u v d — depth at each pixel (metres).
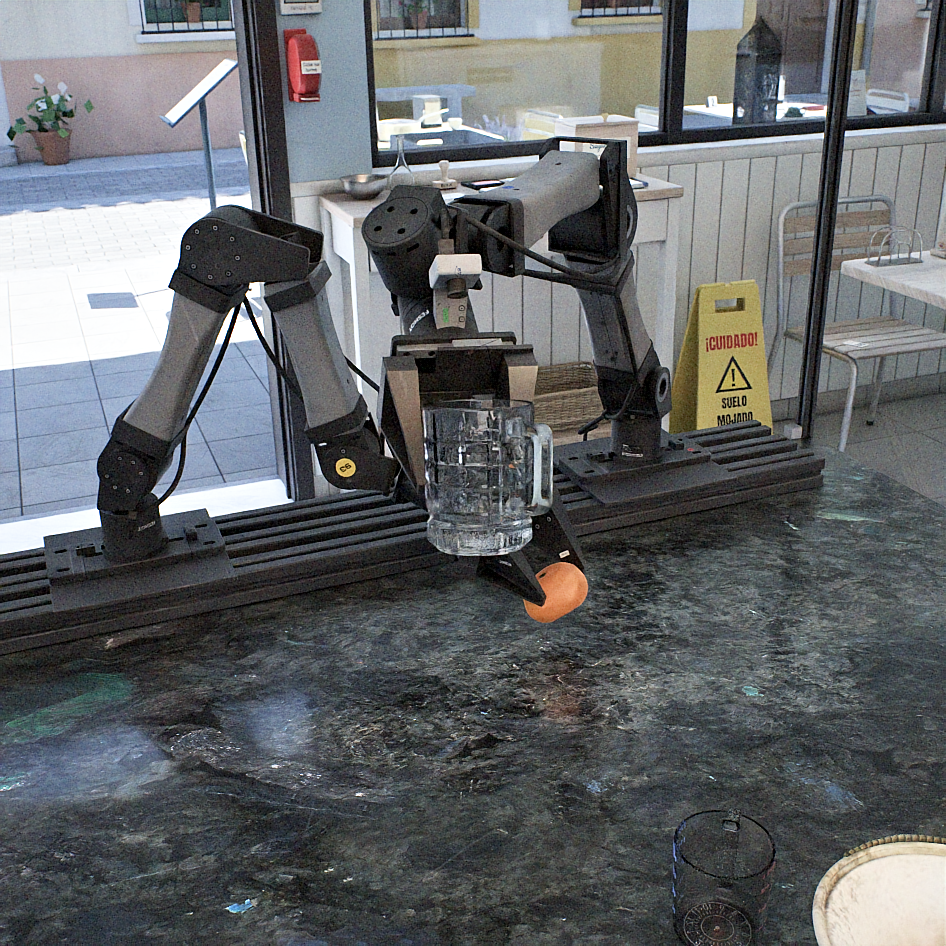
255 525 1.378
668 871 0.889
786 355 3.973
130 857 0.915
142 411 1.186
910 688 1.105
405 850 0.916
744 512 1.467
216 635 1.220
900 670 1.134
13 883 0.891
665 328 3.353
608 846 0.915
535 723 1.066
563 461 1.487
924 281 2.898
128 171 9.647
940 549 1.364
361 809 0.962
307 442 3.439
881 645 1.176
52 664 1.175
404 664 1.162
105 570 1.246
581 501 1.412
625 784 0.984
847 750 1.020
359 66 3.104
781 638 1.192
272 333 3.337
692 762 1.009
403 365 0.898
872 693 1.099
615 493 1.417
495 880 0.884
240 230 1.097
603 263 1.283
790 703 1.087
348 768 1.012
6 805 0.976
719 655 1.165
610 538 1.408
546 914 0.851
